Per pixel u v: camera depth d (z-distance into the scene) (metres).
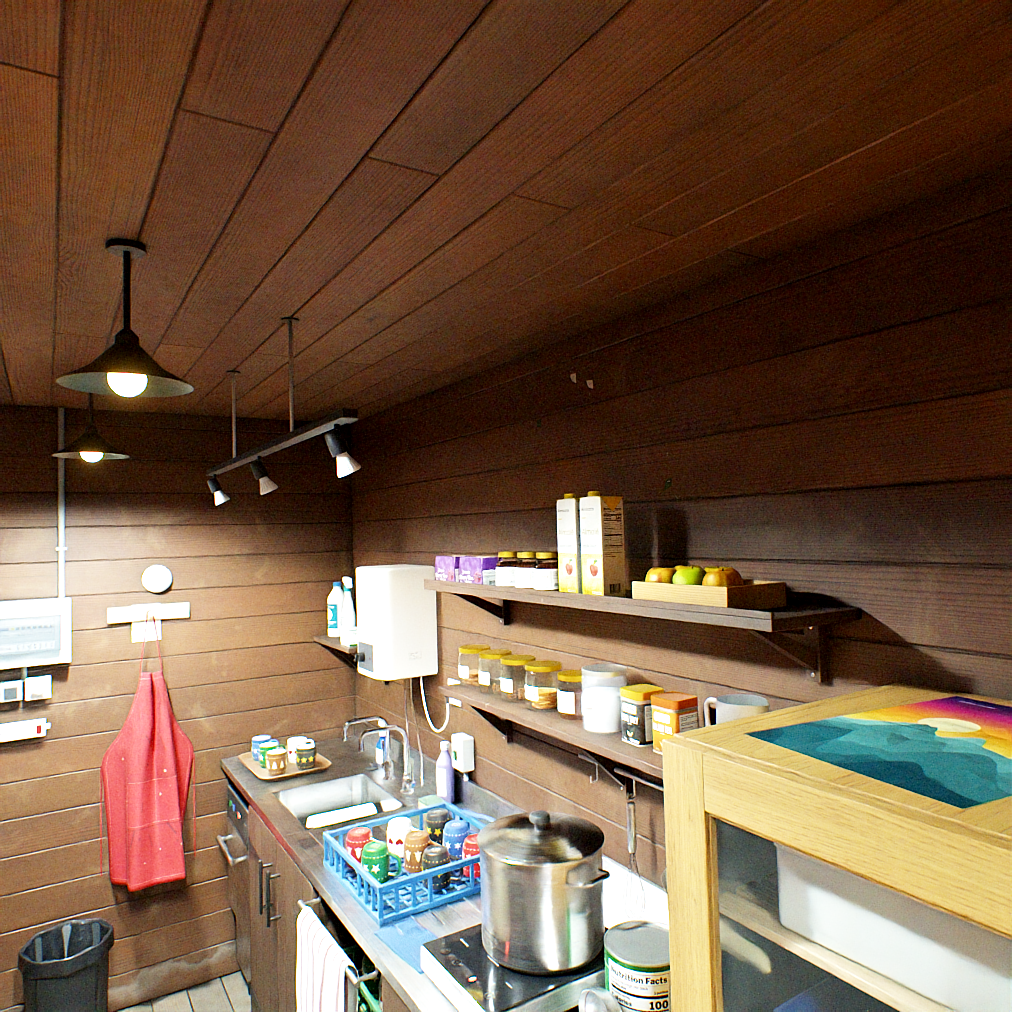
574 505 1.677
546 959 1.440
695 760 0.911
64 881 2.820
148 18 0.747
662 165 1.081
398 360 2.254
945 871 0.658
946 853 0.657
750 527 1.515
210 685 3.125
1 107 0.893
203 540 3.139
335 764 3.017
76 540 2.893
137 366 1.250
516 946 1.453
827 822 0.757
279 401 2.883
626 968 1.336
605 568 1.594
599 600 1.547
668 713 1.520
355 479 3.458
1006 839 0.636
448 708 2.583
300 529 3.360
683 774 0.928
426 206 1.195
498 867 1.481
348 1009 1.742
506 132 0.980
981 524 1.141
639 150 1.036
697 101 0.920
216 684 3.138
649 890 1.750
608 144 1.017
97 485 2.941
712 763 0.888
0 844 2.717
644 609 1.431
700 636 1.631
